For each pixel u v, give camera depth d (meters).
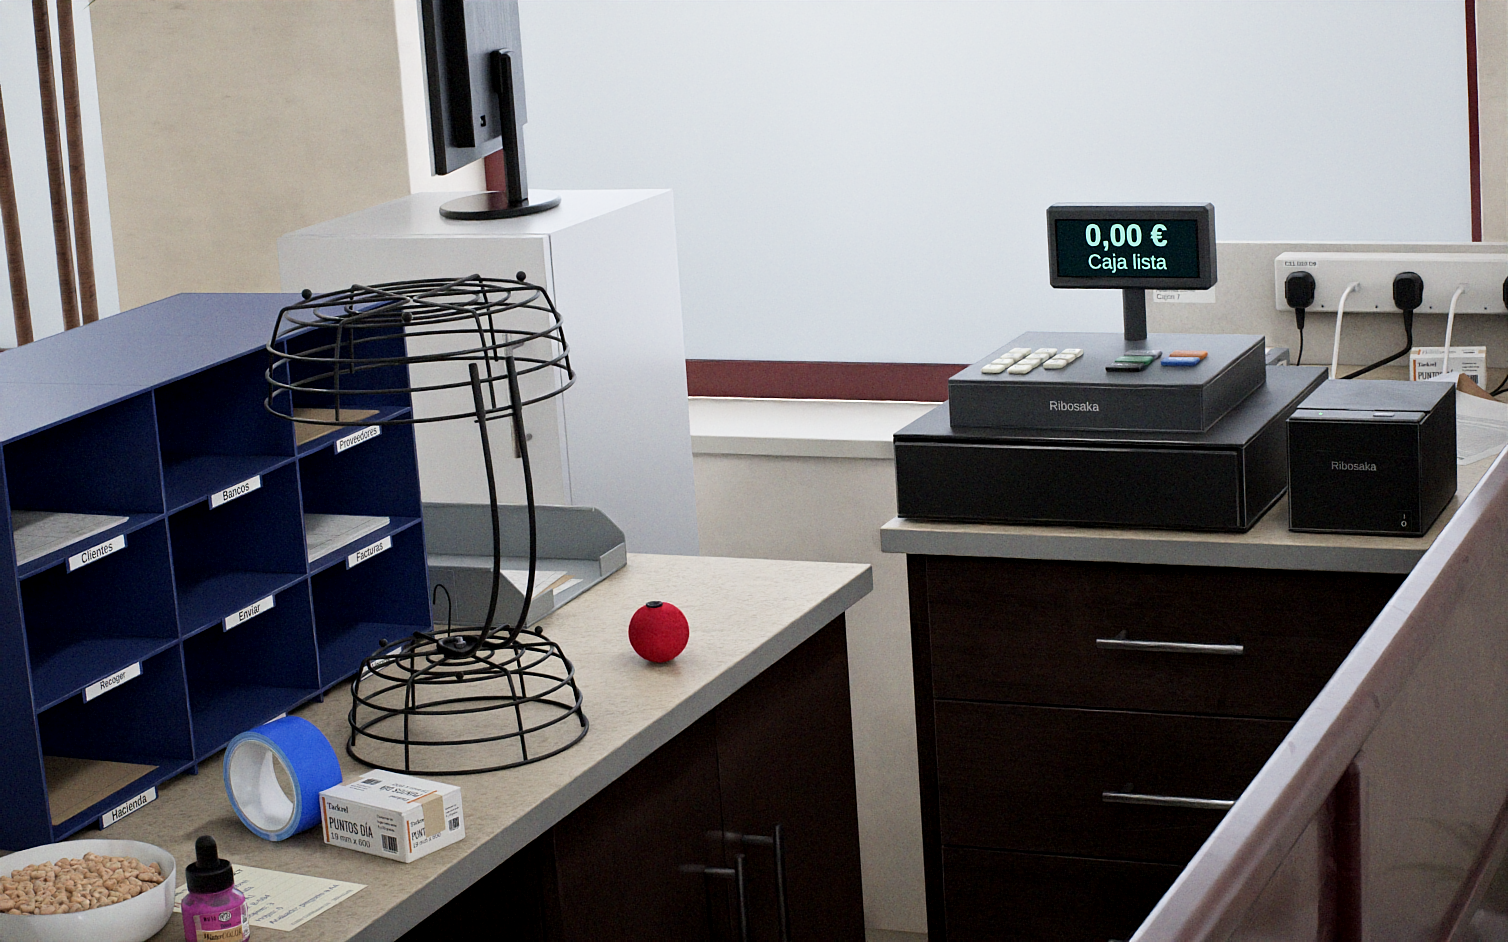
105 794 2.598
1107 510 3.310
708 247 4.880
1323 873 2.014
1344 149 4.424
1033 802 3.438
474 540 3.381
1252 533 3.265
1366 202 4.428
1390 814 2.214
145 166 4.968
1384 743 2.184
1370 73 4.382
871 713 4.651
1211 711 3.325
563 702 2.834
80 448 2.655
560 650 2.739
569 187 4.957
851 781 3.293
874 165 4.732
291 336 2.815
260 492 2.853
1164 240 3.503
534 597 3.188
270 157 4.864
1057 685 3.393
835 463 4.580
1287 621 3.266
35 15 4.383
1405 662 2.167
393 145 4.766
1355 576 3.223
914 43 4.659
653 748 2.762
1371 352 4.082
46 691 2.519
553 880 2.662
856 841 3.312
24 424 2.480
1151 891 3.404
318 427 2.941
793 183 4.794
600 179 4.931
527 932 2.684
